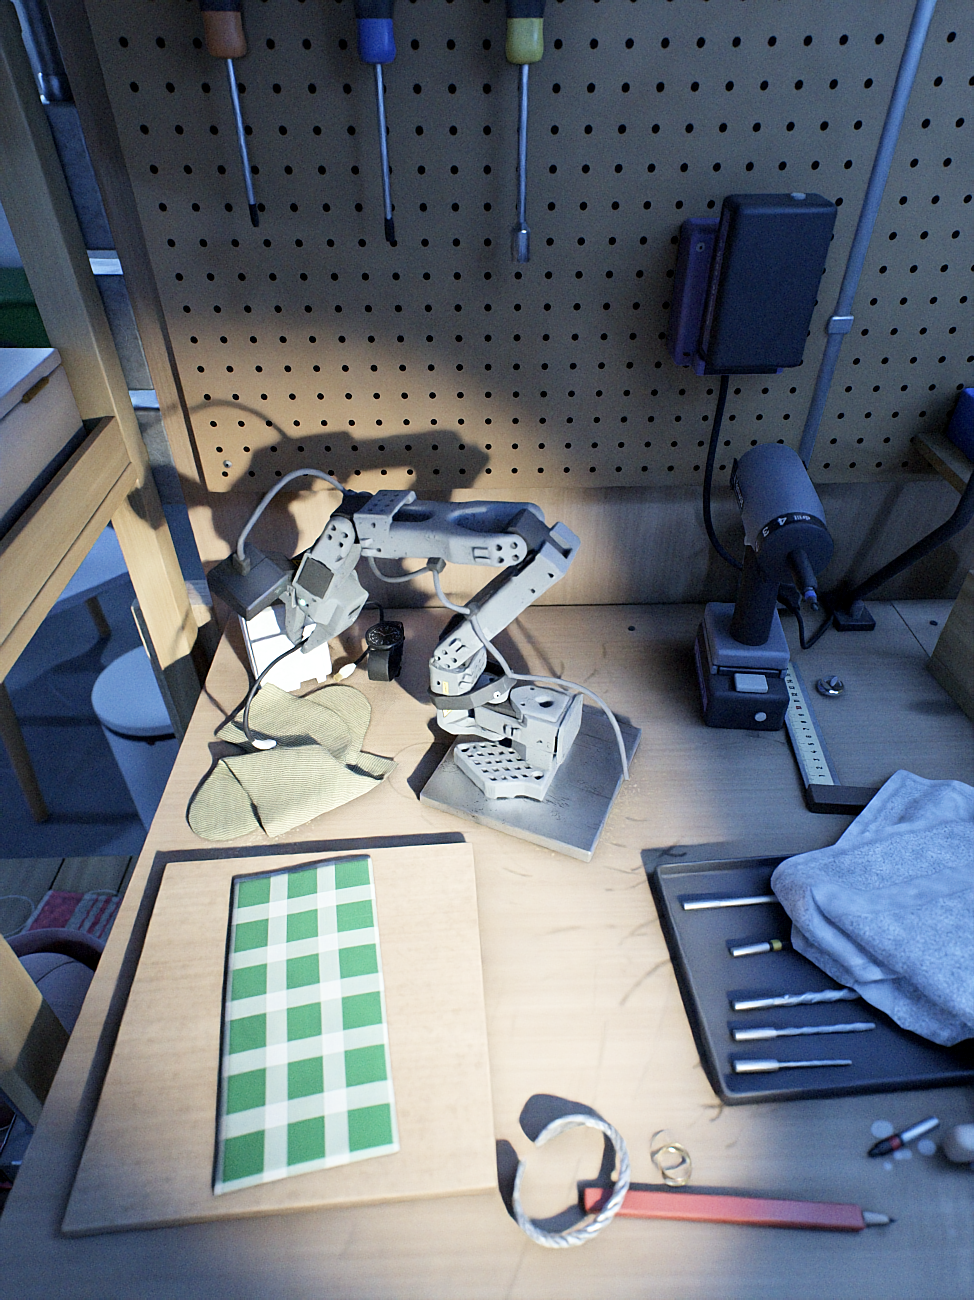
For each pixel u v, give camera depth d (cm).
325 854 64.7
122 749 149.7
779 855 64.1
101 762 195.7
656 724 77.7
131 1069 52.1
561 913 61.9
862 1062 53.2
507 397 74.9
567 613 91.4
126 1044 53.3
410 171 63.5
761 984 57.2
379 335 71.1
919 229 67.2
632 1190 47.3
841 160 63.9
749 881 63.7
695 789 71.4
